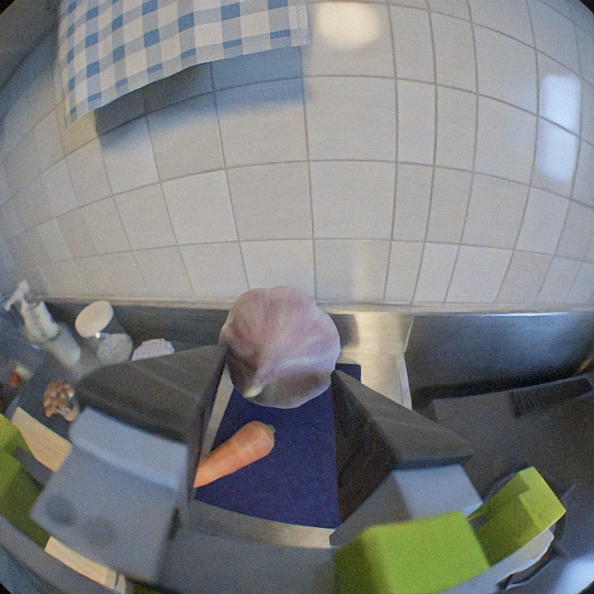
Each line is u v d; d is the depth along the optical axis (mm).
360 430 66
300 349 99
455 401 369
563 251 267
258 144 266
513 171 226
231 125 253
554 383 320
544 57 103
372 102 219
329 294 390
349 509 54
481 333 379
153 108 236
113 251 387
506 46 121
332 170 277
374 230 317
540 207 241
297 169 282
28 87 161
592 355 320
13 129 210
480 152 225
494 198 256
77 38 92
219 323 425
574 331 341
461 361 428
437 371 452
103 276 429
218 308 407
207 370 68
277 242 346
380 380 381
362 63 191
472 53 147
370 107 223
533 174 217
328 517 224
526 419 300
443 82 184
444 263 329
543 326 348
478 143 219
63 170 286
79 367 425
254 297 108
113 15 88
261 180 295
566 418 264
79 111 151
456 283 345
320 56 192
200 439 60
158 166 289
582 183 190
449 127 217
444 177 257
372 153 257
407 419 66
